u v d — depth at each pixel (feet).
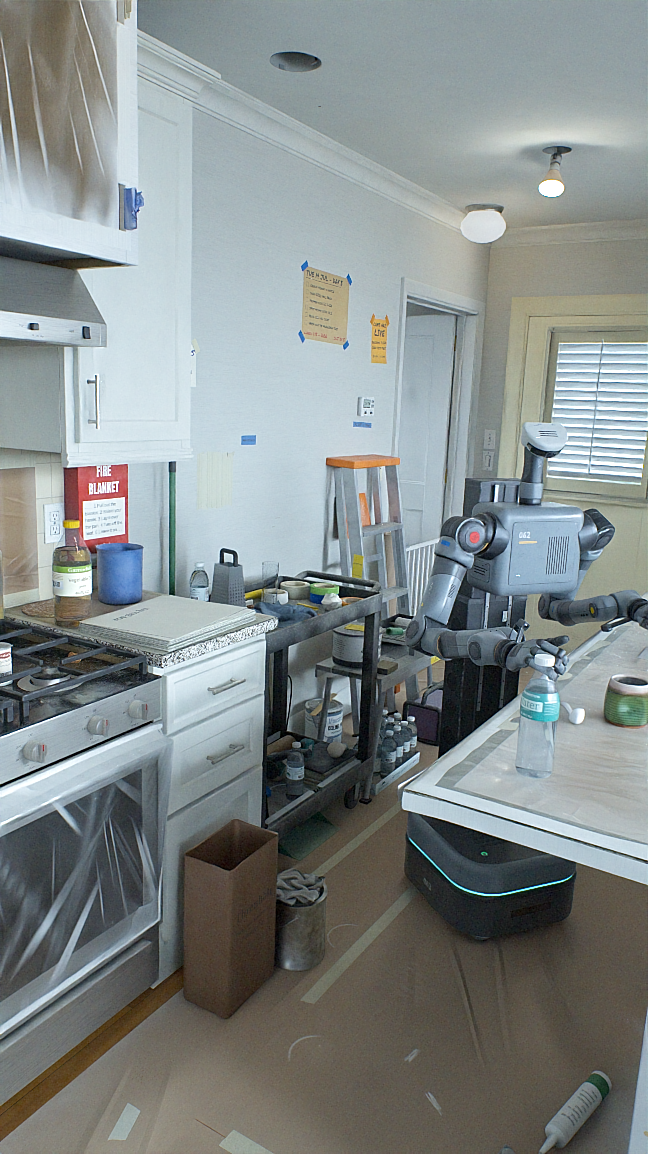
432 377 16.535
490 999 7.259
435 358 16.440
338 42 7.802
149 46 6.682
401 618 12.509
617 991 7.424
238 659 7.466
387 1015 7.020
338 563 12.895
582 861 3.980
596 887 9.031
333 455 12.313
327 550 12.560
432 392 16.584
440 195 13.350
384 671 10.576
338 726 12.211
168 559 9.590
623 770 4.787
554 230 15.239
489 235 13.938
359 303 12.316
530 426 7.421
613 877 9.238
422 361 16.603
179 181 7.282
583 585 16.172
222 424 10.058
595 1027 6.979
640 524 15.439
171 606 7.653
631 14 7.021
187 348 7.661
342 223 11.629
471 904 7.868
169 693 6.710
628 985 7.507
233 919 6.740
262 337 10.473
